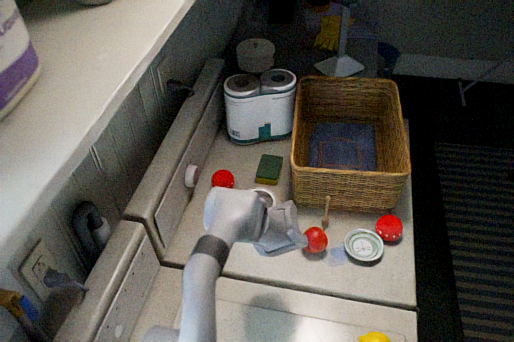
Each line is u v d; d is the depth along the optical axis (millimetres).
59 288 893
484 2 2826
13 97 490
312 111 1451
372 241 1114
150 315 1006
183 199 1192
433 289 2026
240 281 1059
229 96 1289
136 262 943
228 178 1237
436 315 1936
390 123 1312
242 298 1027
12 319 754
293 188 1169
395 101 1290
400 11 2983
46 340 871
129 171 1132
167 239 1110
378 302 1029
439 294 2007
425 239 2224
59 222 864
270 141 1417
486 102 3000
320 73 1695
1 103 473
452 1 2865
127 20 645
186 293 474
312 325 949
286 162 1345
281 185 1278
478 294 1990
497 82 3153
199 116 1274
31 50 522
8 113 487
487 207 2343
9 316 745
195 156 1247
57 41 608
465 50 3068
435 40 3066
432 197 2419
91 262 958
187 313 461
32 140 457
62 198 864
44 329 860
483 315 1919
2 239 367
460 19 2932
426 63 3184
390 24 3059
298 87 1331
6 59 474
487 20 2898
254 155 1374
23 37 504
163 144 1169
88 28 632
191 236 1161
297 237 802
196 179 1207
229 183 1237
